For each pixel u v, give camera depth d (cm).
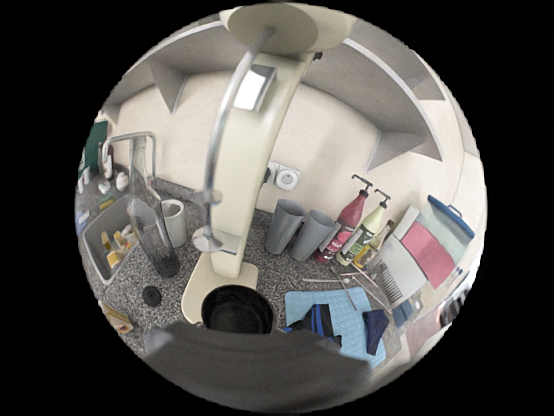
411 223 37.4
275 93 8.4
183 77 16.7
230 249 14.3
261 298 12.5
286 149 37.5
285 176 39.2
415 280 24.3
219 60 13.9
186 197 43.5
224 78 22.5
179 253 24.6
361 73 10.6
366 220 36.5
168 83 12.9
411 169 37.5
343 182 43.1
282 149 37.5
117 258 8.5
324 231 31.6
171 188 40.9
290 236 35.1
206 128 32.0
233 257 19.5
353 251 39.7
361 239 37.3
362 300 28.4
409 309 26.8
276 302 24.5
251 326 10.8
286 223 31.5
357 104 24.6
